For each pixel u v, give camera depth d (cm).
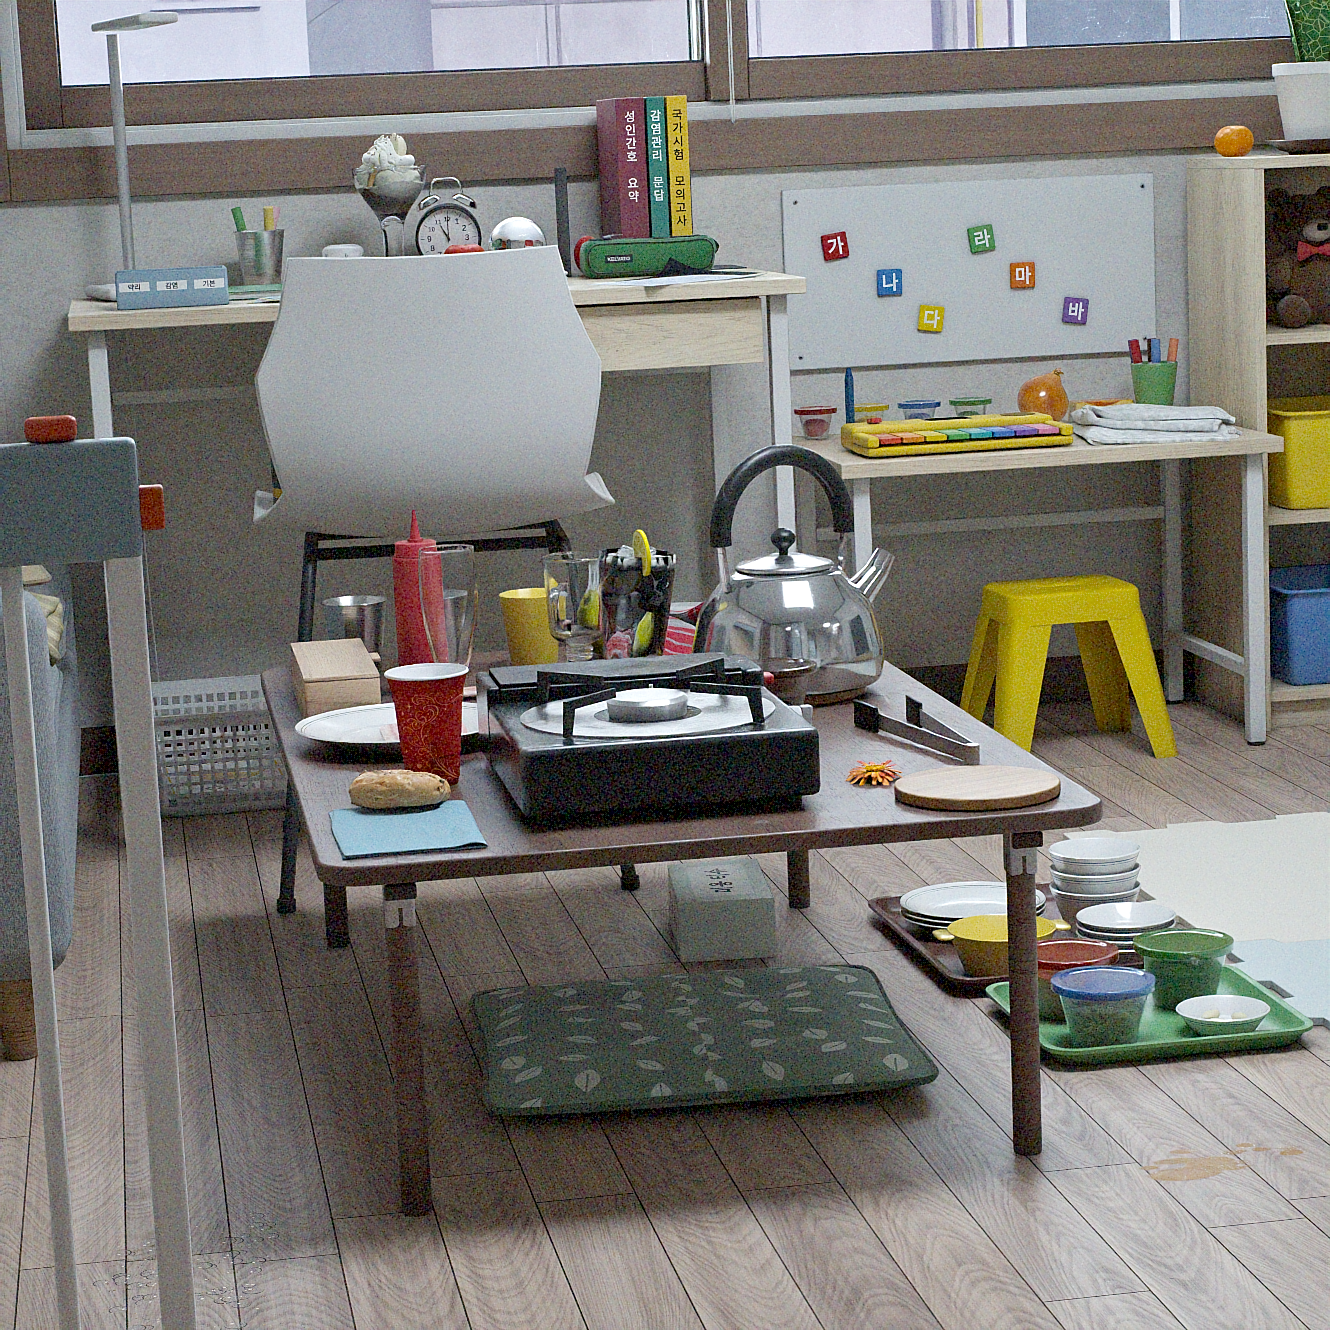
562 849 271.6
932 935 367.0
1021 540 506.5
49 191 470.2
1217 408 474.3
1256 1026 320.3
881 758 304.7
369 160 459.1
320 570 487.7
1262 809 426.9
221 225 477.1
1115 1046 313.4
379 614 362.9
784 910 383.0
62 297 474.6
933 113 491.4
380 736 324.0
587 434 393.2
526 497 394.6
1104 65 498.5
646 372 483.7
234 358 480.5
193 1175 293.1
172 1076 178.2
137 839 175.8
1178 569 502.1
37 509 171.9
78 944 381.6
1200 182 489.5
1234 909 370.0
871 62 492.1
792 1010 321.3
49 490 171.9
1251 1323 246.1
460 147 479.7
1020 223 497.1
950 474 502.8
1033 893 284.7
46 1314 259.4
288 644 488.7
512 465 391.7
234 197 476.8
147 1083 178.1
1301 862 391.6
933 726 314.2
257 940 379.7
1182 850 400.8
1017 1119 288.0
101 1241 276.3
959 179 495.6
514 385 388.4
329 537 421.3
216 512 483.6
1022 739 459.4
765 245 491.9
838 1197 279.3
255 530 485.1
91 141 472.0
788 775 282.1
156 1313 258.5
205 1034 340.0
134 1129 307.8
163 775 450.8
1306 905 370.4
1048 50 496.6
